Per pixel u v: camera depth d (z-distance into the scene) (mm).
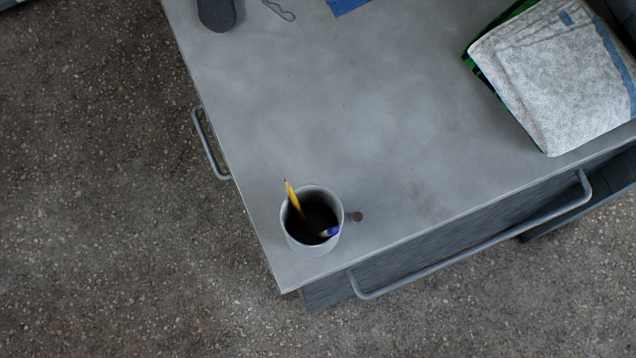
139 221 1913
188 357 1830
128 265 1886
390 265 1338
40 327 1848
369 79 1048
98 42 2033
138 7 2058
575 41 997
